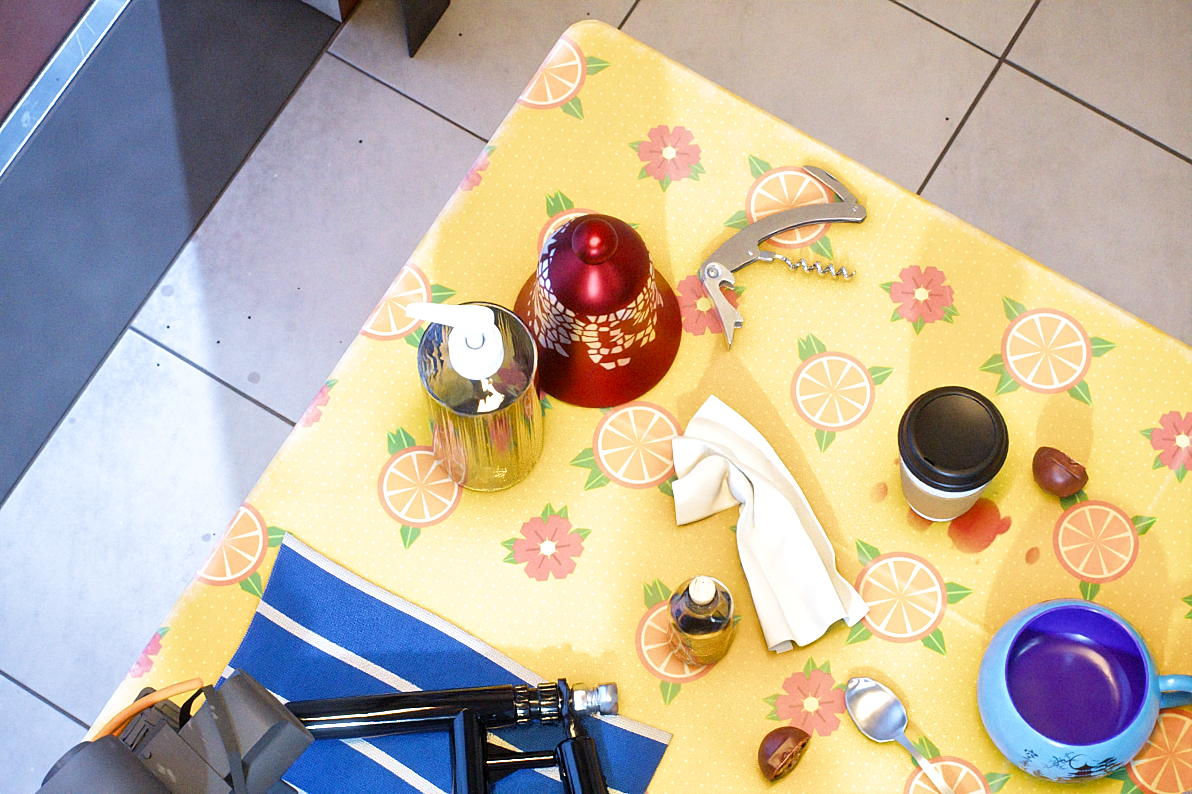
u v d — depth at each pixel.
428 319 1.687
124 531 2.644
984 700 1.774
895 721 1.811
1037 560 1.850
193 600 1.841
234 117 2.787
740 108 1.959
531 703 1.795
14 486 2.661
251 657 1.827
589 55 1.972
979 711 1.817
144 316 2.716
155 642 1.832
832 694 1.820
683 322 1.906
